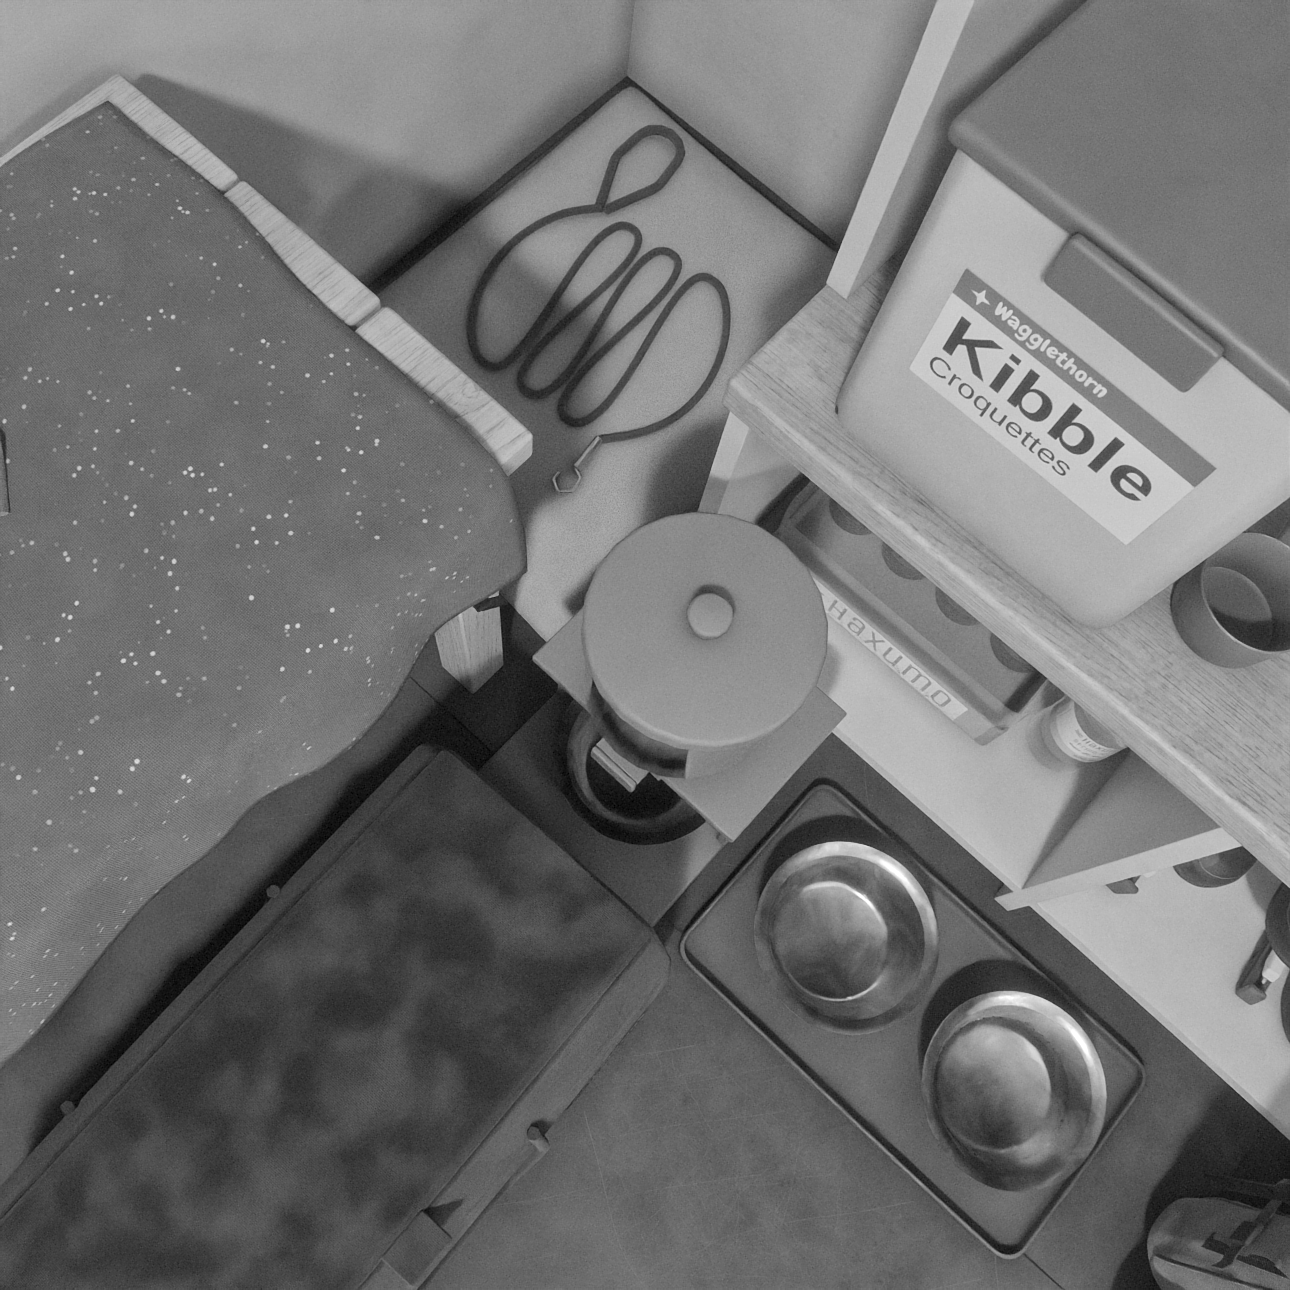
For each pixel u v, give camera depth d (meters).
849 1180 1.047
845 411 0.730
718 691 0.757
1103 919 1.066
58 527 0.685
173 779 0.650
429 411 0.718
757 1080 1.066
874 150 1.202
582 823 1.115
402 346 0.741
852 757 1.164
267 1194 0.765
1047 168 0.503
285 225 0.760
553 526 1.139
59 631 0.667
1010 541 0.704
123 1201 0.758
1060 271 0.514
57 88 0.787
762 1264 1.021
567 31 1.230
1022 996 1.049
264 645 0.667
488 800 0.856
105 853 0.640
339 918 0.825
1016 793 1.095
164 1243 0.749
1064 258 0.507
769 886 1.060
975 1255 1.036
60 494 0.691
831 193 1.292
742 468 0.901
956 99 0.643
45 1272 0.741
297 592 0.676
